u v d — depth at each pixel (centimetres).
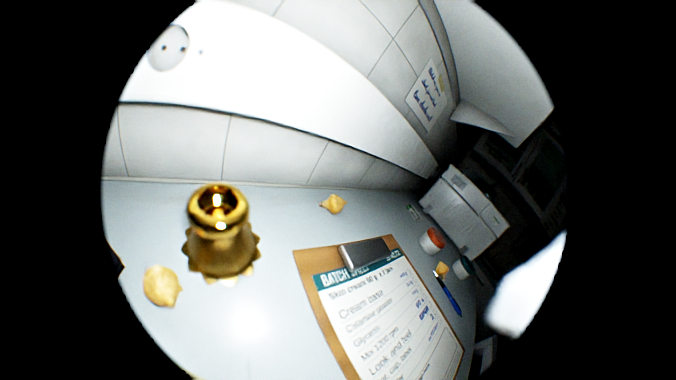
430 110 30.2
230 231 8.1
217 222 7.5
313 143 21.9
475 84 22.4
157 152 9.0
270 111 11.9
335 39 11.6
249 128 15.0
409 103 25.0
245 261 11.5
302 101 12.8
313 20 9.0
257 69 8.5
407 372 7.5
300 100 12.6
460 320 17.0
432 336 12.5
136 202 7.0
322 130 16.5
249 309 9.0
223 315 7.3
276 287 12.0
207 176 15.5
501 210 81.9
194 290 7.2
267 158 19.4
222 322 6.8
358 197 36.1
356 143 21.0
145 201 8.1
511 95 13.9
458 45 15.2
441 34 14.6
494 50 8.9
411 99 24.4
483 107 27.6
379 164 36.1
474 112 31.4
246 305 9.1
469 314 19.3
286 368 6.1
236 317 7.8
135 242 5.2
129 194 6.5
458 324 16.0
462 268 29.9
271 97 10.9
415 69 19.2
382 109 18.5
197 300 6.8
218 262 9.2
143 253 5.4
